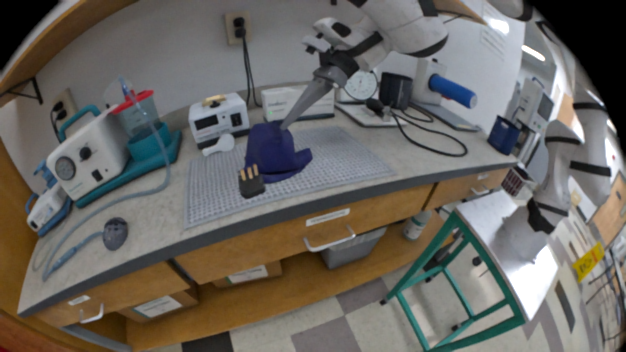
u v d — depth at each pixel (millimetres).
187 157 441
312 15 382
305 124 498
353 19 405
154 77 406
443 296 1053
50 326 390
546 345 650
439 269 941
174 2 213
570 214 1445
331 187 337
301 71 567
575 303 687
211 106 392
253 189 318
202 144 441
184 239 295
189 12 268
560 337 612
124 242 299
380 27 160
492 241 383
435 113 584
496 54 433
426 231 1017
